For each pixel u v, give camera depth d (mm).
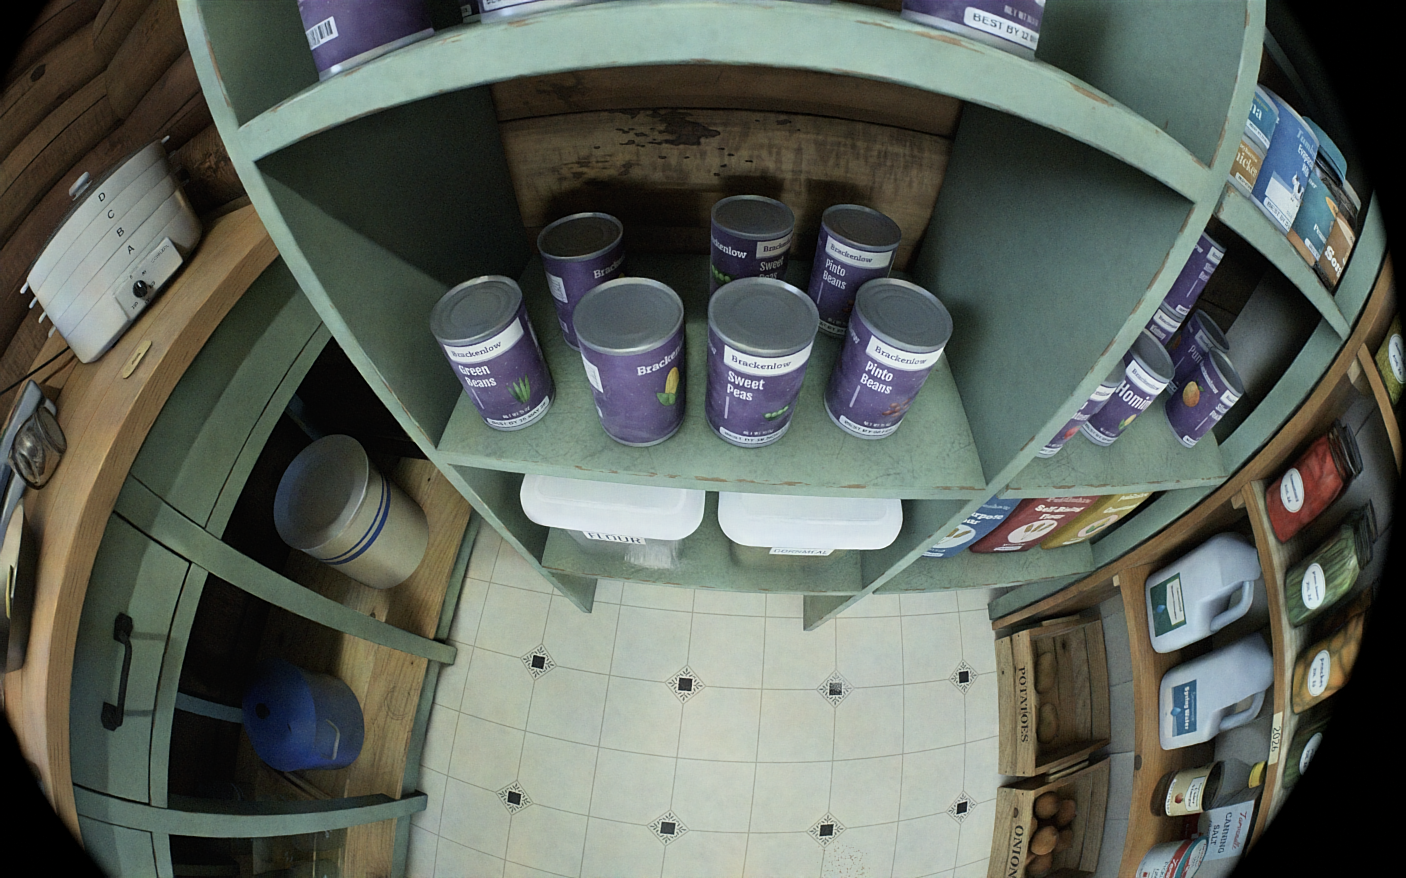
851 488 328
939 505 399
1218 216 90
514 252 494
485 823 628
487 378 320
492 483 480
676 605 956
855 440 352
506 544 1060
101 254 219
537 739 766
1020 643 705
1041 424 250
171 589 251
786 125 399
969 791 591
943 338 273
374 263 268
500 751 743
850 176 419
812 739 743
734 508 464
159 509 253
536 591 984
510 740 761
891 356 278
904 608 902
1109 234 170
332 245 224
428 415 354
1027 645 679
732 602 954
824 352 414
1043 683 674
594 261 346
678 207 485
